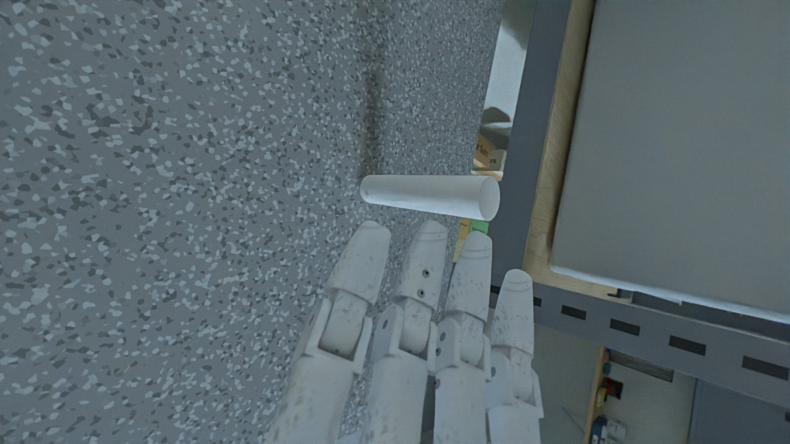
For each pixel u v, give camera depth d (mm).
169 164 139
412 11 236
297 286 191
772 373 203
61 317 120
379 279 88
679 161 299
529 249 329
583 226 341
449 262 309
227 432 170
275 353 186
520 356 103
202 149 148
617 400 1733
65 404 123
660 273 292
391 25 223
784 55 267
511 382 95
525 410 91
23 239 111
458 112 293
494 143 1167
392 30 224
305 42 178
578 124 365
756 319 831
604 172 338
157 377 144
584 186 348
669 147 306
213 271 157
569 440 1839
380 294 244
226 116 153
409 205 190
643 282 299
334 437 63
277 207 177
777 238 250
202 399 159
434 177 179
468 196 158
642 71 333
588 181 346
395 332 84
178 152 141
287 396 65
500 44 620
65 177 117
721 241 270
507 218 343
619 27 356
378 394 75
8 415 113
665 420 1596
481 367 94
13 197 109
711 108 291
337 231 208
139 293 136
